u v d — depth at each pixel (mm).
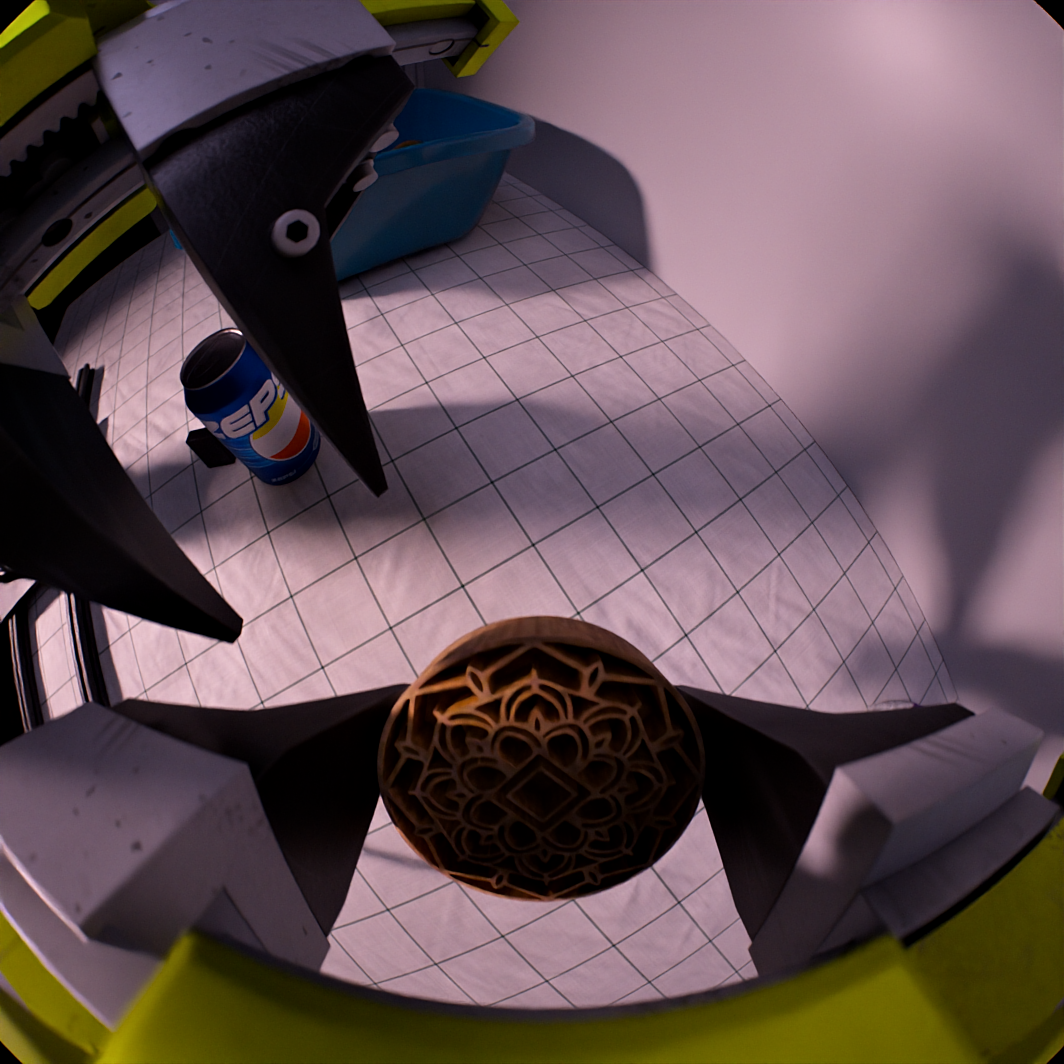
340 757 55
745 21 108
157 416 291
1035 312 94
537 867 68
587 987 170
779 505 307
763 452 324
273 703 225
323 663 239
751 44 125
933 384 198
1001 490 173
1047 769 138
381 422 302
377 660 243
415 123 376
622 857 71
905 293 181
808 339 285
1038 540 150
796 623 274
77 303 365
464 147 239
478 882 69
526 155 422
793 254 246
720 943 184
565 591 269
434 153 232
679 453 314
